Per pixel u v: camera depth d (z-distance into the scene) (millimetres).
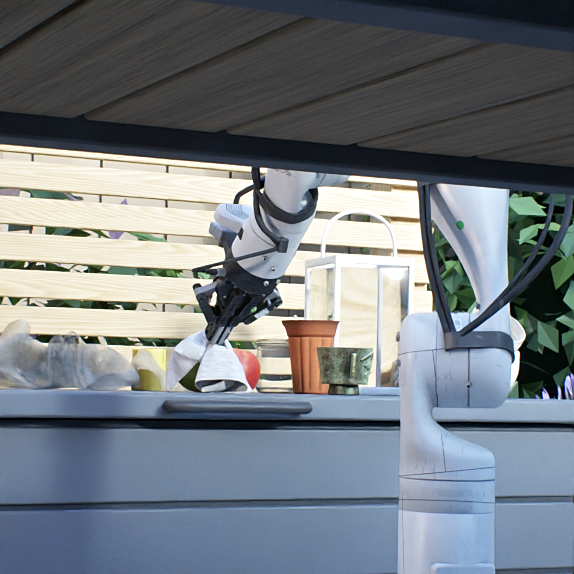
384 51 735
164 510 1966
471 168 1067
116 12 669
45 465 1901
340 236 2802
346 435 2084
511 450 2198
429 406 1520
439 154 1053
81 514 1918
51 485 1903
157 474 1964
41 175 2563
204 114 916
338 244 2800
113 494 1937
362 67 772
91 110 932
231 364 2065
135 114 921
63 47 742
